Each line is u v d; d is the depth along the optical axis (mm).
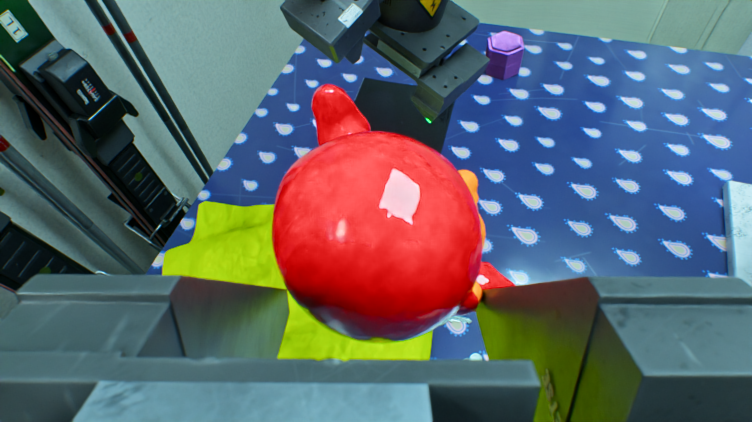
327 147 144
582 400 80
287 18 278
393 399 54
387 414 52
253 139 691
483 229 157
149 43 964
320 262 129
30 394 58
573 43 750
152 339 70
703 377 61
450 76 347
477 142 649
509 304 125
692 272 515
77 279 78
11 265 599
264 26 1324
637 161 607
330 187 131
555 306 92
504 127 661
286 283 145
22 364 59
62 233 886
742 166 588
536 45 755
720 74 682
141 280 77
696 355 64
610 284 75
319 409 53
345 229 126
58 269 657
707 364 63
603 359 73
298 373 58
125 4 888
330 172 134
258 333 128
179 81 1070
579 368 80
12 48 595
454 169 149
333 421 51
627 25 1412
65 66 605
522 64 732
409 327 137
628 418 65
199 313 87
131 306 75
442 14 343
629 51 727
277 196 151
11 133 753
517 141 644
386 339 142
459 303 145
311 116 708
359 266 126
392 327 135
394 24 333
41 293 75
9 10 582
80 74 617
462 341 494
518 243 554
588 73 708
